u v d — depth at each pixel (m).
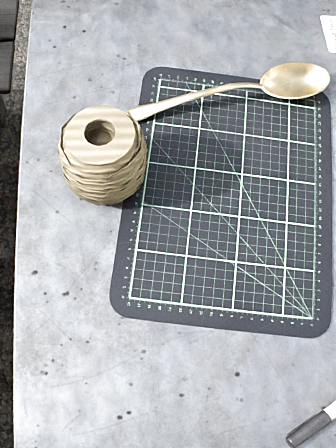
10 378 1.420
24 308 0.580
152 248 0.611
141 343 0.575
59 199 0.628
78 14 0.728
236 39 0.727
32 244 0.607
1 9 1.296
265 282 0.604
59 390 0.552
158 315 0.584
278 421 0.553
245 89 0.695
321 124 0.683
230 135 0.668
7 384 1.413
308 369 0.574
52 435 0.535
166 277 0.600
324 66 0.720
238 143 0.665
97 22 0.724
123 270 0.600
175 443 0.540
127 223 0.620
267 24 0.740
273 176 0.652
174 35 0.723
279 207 0.638
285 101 0.692
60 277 0.595
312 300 0.600
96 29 0.720
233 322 0.586
